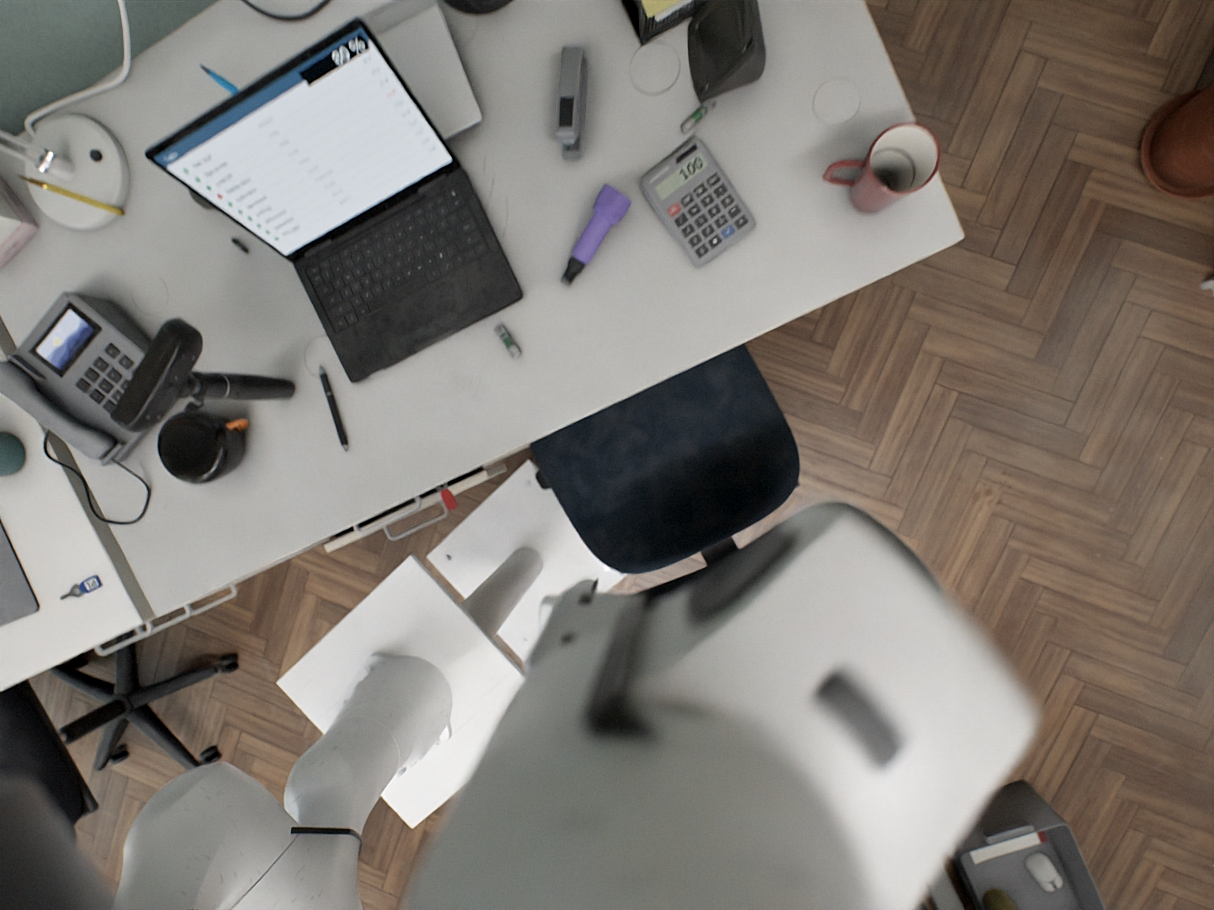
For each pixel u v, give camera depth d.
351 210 0.746
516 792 0.086
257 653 1.708
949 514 1.428
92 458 0.818
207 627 1.719
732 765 0.087
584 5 0.719
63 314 0.784
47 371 0.805
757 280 0.730
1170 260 1.309
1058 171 1.317
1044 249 1.338
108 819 1.840
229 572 0.867
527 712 0.111
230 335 0.825
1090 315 1.341
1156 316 1.325
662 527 1.019
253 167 0.648
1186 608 1.385
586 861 0.071
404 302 0.776
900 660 0.104
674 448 1.004
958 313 1.375
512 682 0.827
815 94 0.698
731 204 0.710
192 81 0.791
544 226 0.755
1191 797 1.431
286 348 0.817
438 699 0.811
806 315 1.417
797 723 0.101
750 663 0.102
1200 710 1.407
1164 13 1.259
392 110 0.646
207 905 0.444
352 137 0.658
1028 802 1.404
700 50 0.692
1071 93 1.297
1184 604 1.385
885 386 1.413
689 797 0.080
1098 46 1.281
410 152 0.701
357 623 0.846
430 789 0.862
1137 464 1.365
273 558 0.856
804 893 0.073
